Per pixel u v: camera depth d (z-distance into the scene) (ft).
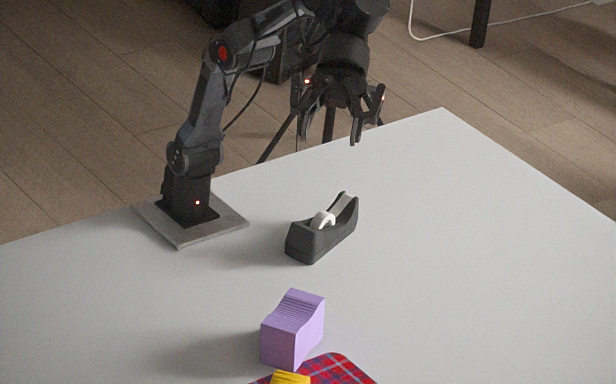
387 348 9.695
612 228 10.958
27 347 9.377
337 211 10.491
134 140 15.793
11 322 9.544
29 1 17.855
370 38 17.919
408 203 10.960
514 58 17.878
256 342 9.621
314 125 16.338
